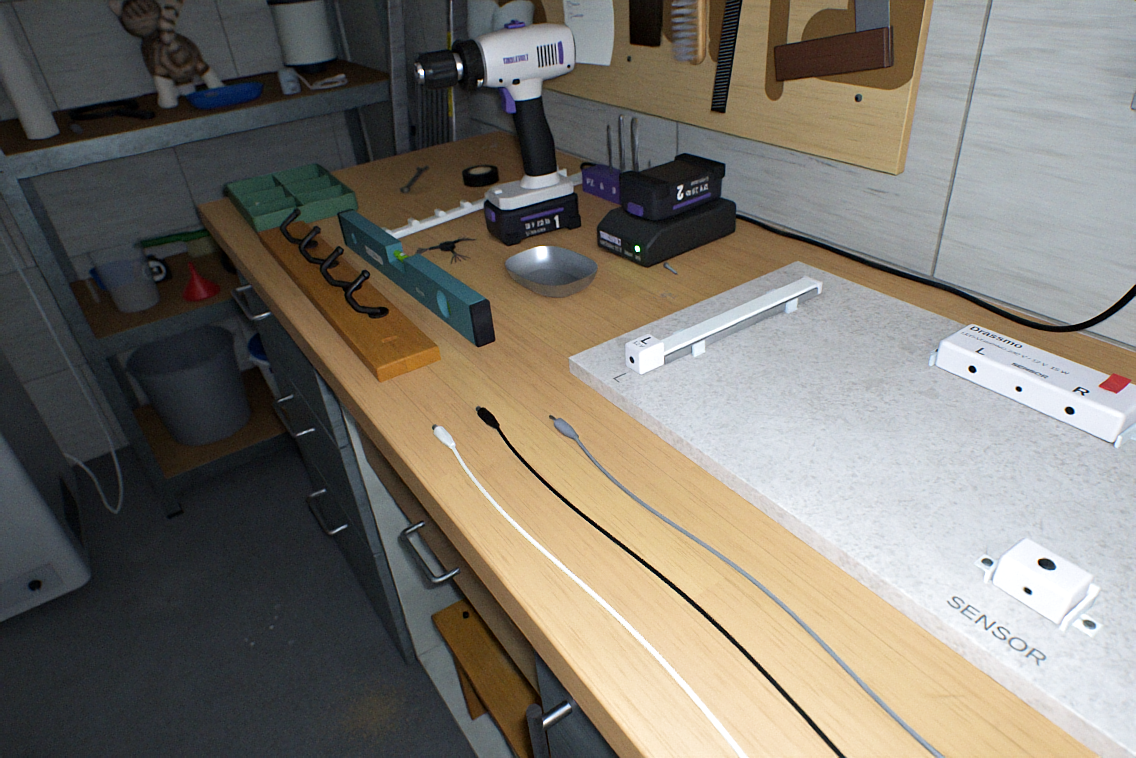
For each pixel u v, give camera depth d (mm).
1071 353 699
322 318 885
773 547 526
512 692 1048
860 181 878
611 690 442
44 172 1506
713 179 948
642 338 695
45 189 1884
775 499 541
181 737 1433
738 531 541
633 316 828
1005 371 609
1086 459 550
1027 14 669
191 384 1918
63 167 1521
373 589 1417
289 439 2076
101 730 1459
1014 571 443
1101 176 667
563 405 694
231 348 1992
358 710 1451
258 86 1762
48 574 1673
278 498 2007
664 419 633
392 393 735
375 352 770
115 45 1840
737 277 889
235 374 2031
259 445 2032
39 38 1754
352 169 1400
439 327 843
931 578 470
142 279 1914
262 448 2041
